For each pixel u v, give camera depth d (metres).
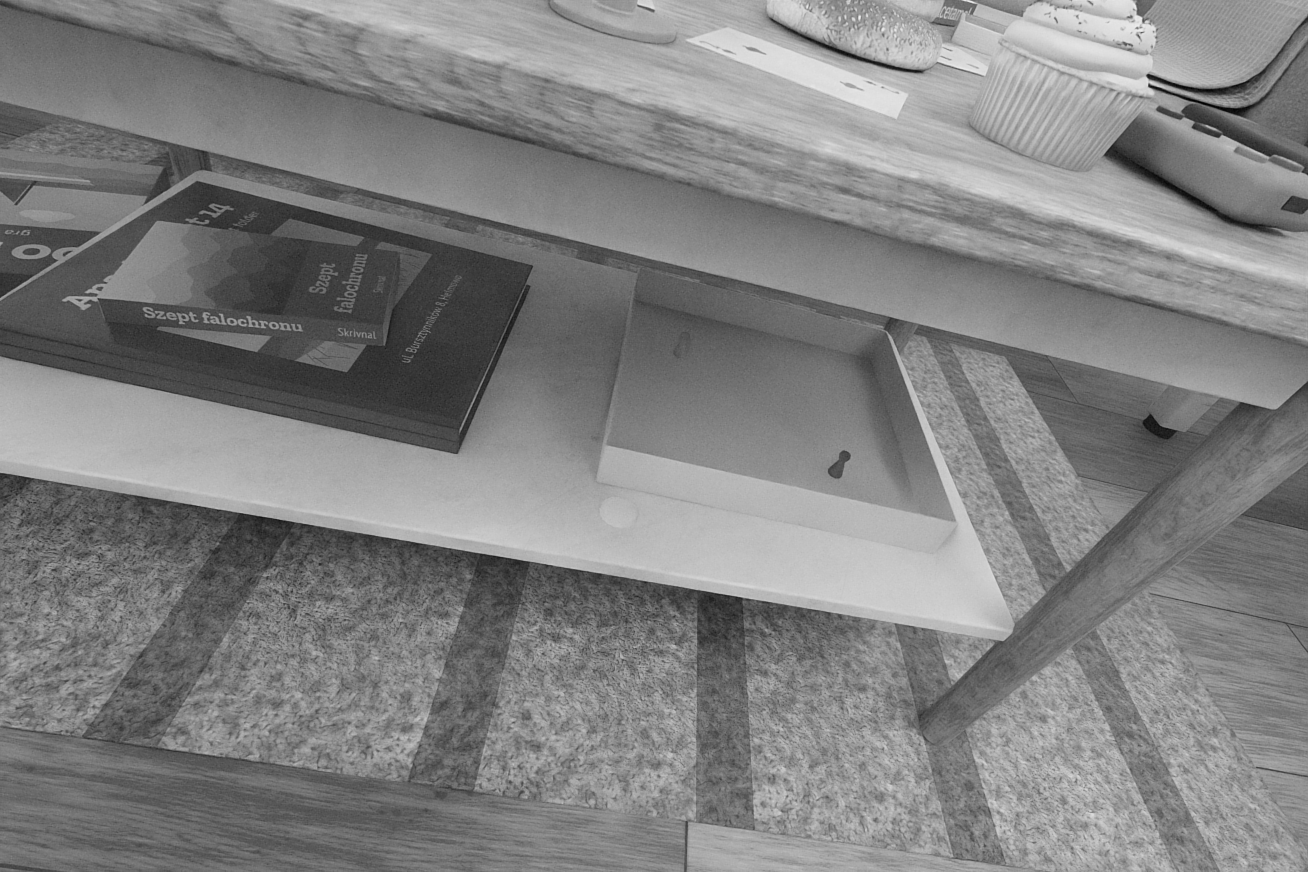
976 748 0.566
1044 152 0.258
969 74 0.395
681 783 0.484
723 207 0.262
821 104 0.239
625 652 0.550
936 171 0.210
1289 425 0.323
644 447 0.522
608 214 0.265
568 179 0.256
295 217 0.598
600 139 0.201
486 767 0.459
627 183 0.257
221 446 0.425
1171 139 0.278
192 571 0.509
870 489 0.554
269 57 0.188
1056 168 0.259
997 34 0.490
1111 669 0.671
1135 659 0.690
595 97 0.194
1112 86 0.238
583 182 0.257
